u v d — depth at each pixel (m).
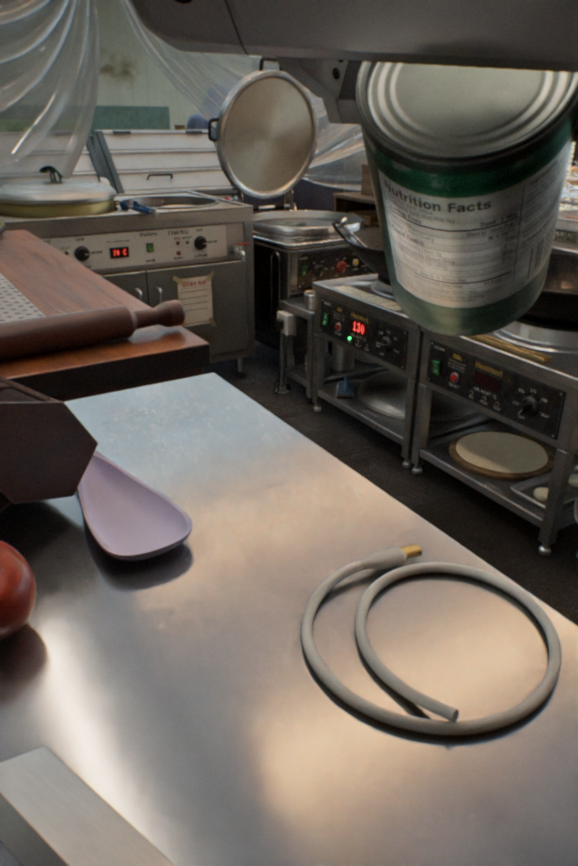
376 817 0.315
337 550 0.507
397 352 2.223
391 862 0.296
